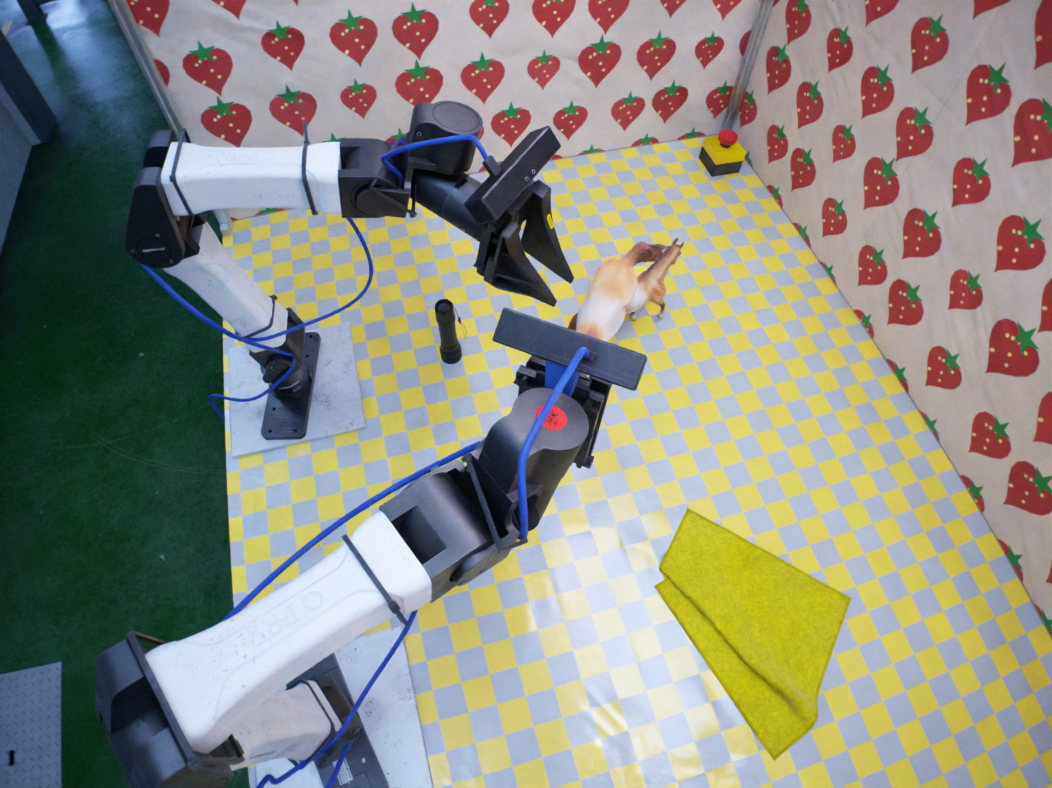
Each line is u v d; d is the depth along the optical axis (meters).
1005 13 0.646
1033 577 0.793
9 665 1.492
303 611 0.377
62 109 2.814
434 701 0.748
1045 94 0.629
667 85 1.191
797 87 1.068
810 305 1.084
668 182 1.250
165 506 1.746
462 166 0.627
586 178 1.253
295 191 0.624
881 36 0.847
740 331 1.051
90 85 2.920
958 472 0.907
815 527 0.868
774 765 0.706
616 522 0.873
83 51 3.112
